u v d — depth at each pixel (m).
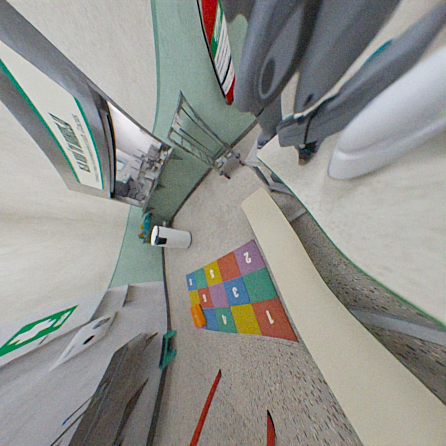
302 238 0.812
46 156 1.251
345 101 0.219
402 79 0.165
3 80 0.979
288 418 0.692
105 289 1.712
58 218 1.862
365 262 0.212
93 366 1.462
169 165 1.690
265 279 0.946
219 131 1.449
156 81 0.978
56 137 1.146
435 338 0.457
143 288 2.085
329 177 0.279
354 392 0.355
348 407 0.362
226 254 1.345
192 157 1.715
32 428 1.303
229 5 0.299
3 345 1.275
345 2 0.177
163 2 0.854
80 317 1.441
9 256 1.549
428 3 0.283
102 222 2.146
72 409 1.377
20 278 1.498
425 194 0.202
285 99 1.183
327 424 0.607
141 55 0.915
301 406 0.658
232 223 1.395
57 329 1.368
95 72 0.941
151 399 1.622
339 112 0.231
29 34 0.884
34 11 0.855
